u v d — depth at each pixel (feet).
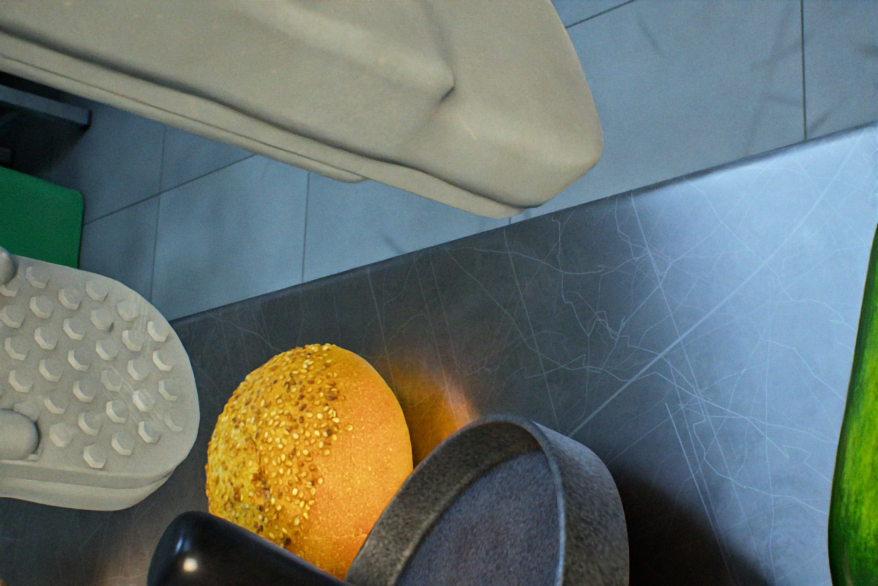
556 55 0.481
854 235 1.041
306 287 1.545
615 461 1.172
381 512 1.294
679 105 5.001
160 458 0.581
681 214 1.168
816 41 4.613
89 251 8.125
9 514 1.969
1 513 1.988
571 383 1.225
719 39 4.920
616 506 1.050
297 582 1.059
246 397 1.384
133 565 1.702
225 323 1.649
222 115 0.388
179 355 0.618
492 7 0.465
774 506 1.050
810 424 1.040
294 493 1.305
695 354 1.130
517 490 1.181
